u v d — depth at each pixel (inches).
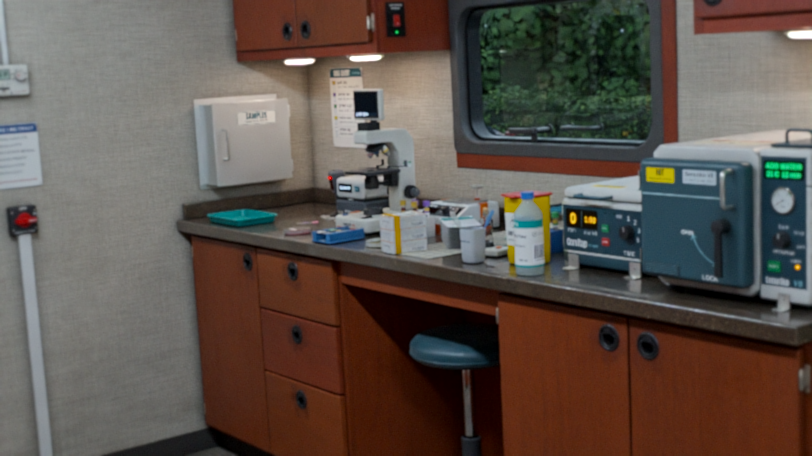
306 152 182.45
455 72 152.63
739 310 94.36
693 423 99.13
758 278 95.62
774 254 93.99
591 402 108.52
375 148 147.32
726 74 119.44
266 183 178.46
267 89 177.18
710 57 120.74
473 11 150.59
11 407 156.92
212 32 170.68
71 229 160.00
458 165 154.80
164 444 171.41
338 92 174.91
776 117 115.40
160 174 167.48
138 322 167.30
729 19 103.61
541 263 113.51
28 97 154.82
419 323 148.94
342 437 143.85
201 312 169.75
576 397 110.02
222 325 165.07
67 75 157.84
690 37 122.43
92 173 161.18
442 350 131.78
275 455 159.40
